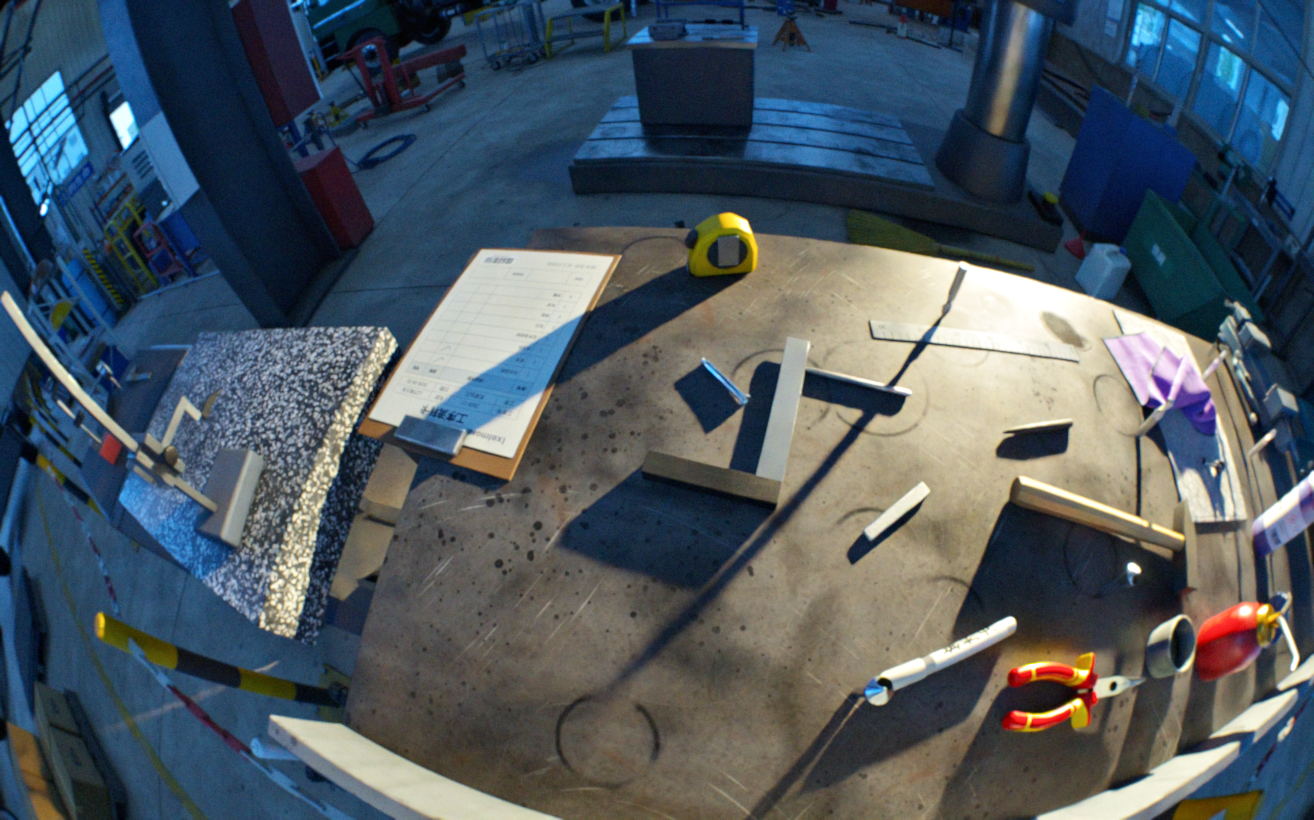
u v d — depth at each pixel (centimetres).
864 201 199.4
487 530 41.4
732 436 45.0
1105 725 24.0
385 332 53.6
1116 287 161.2
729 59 186.4
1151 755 19.5
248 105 125.8
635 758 30.2
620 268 59.2
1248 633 15.6
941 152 194.1
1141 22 211.0
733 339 51.4
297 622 38.7
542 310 55.6
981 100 154.7
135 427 55.6
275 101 129.6
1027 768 24.4
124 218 327.6
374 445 53.7
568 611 37.1
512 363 51.5
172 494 42.0
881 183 189.5
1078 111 281.1
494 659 34.9
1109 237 185.9
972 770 25.8
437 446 45.3
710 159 200.4
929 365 47.9
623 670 34.2
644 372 49.8
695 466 41.8
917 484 40.7
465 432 46.3
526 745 30.9
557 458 45.0
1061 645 29.9
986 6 117.3
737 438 44.8
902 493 40.4
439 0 502.0
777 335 51.3
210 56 87.9
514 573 39.1
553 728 31.7
